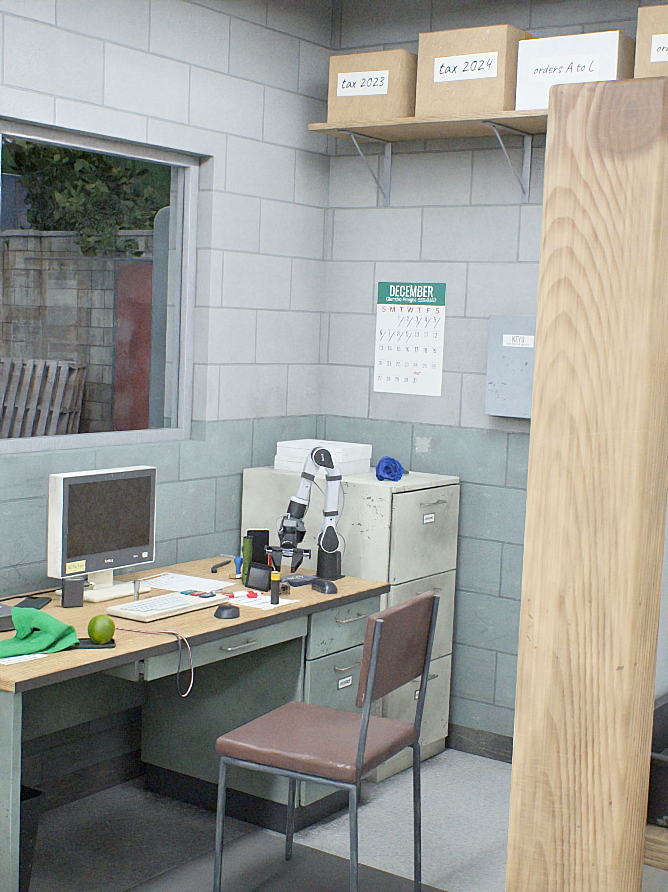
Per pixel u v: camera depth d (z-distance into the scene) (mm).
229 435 4781
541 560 685
